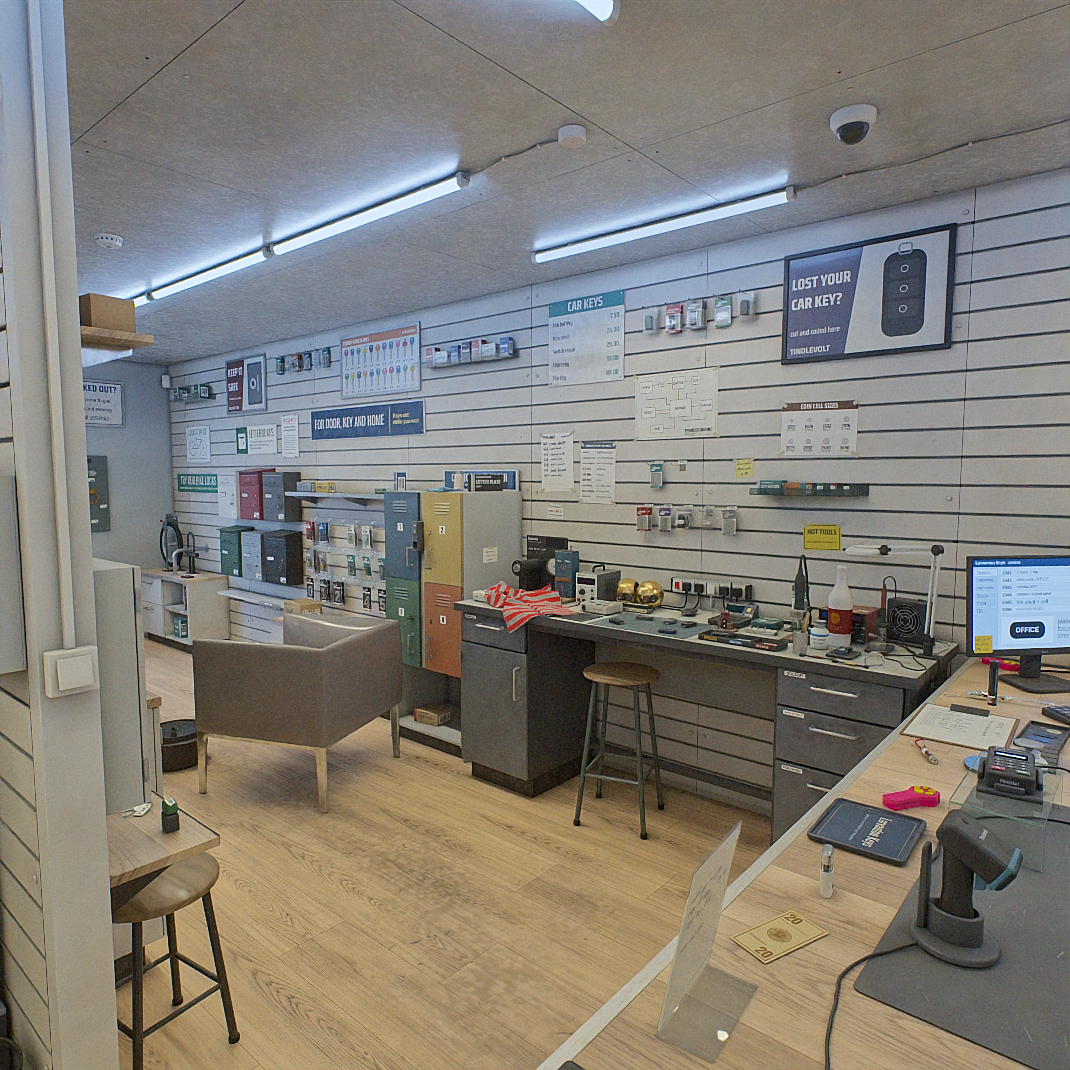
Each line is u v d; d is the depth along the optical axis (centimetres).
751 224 287.0
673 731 342.4
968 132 209.8
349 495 462.4
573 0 151.6
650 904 250.1
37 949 145.5
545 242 309.5
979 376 253.2
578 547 371.4
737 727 321.1
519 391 390.1
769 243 297.6
